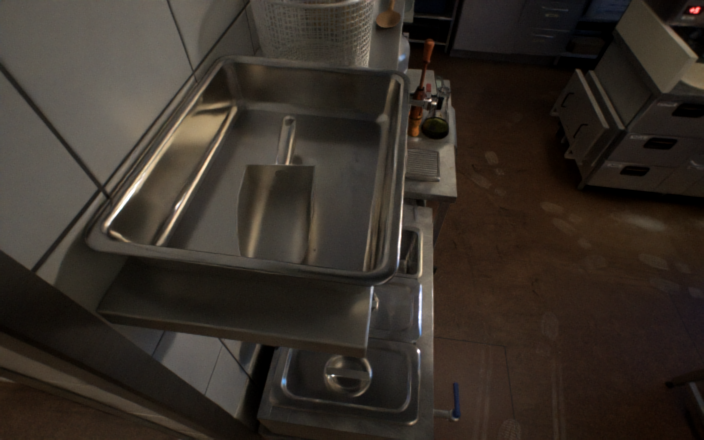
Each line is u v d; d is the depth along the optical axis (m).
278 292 0.338
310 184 0.405
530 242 2.388
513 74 3.728
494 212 2.541
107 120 0.311
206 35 0.453
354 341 0.311
